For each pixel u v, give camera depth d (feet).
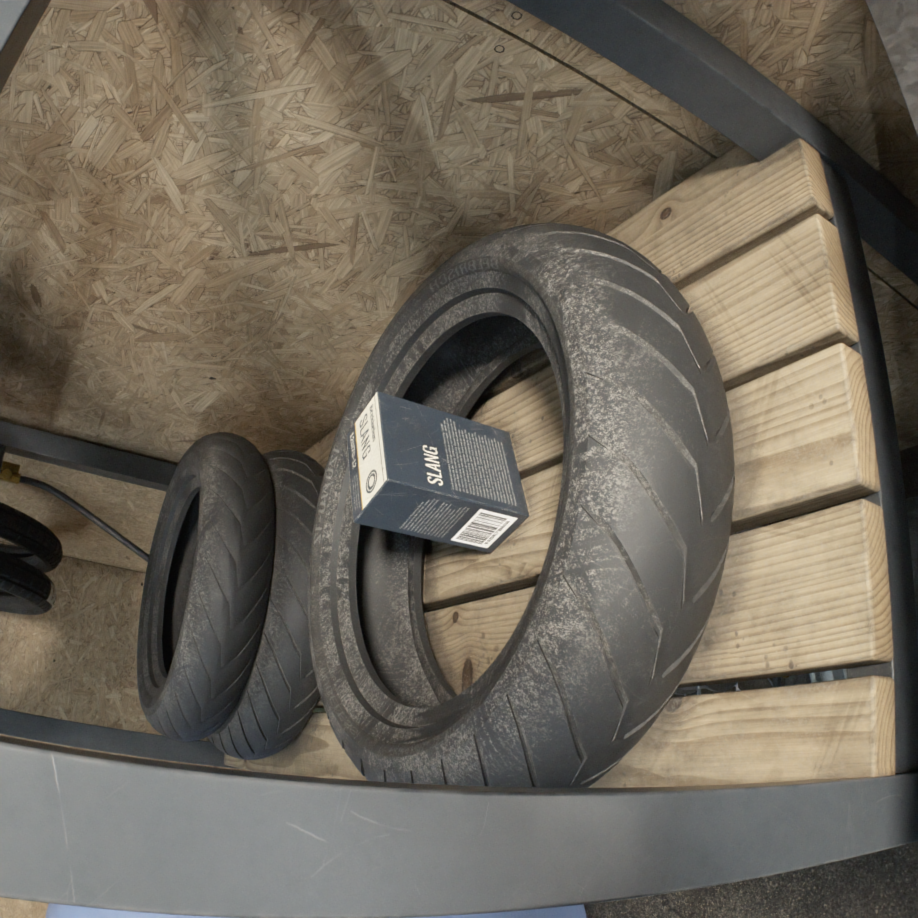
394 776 1.779
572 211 2.216
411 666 2.503
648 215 2.069
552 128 1.903
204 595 2.799
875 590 1.305
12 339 3.060
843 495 1.431
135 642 7.239
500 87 1.780
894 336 2.667
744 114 1.601
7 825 0.539
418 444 2.155
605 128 1.886
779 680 3.168
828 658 1.336
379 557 2.725
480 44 1.654
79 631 6.965
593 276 1.621
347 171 2.101
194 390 3.491
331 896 0.671
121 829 0.590
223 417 3.767
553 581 1.442
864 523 1.340
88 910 3.664
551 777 1.516
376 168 2.086
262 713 3.005
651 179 2.054
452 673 2.385
